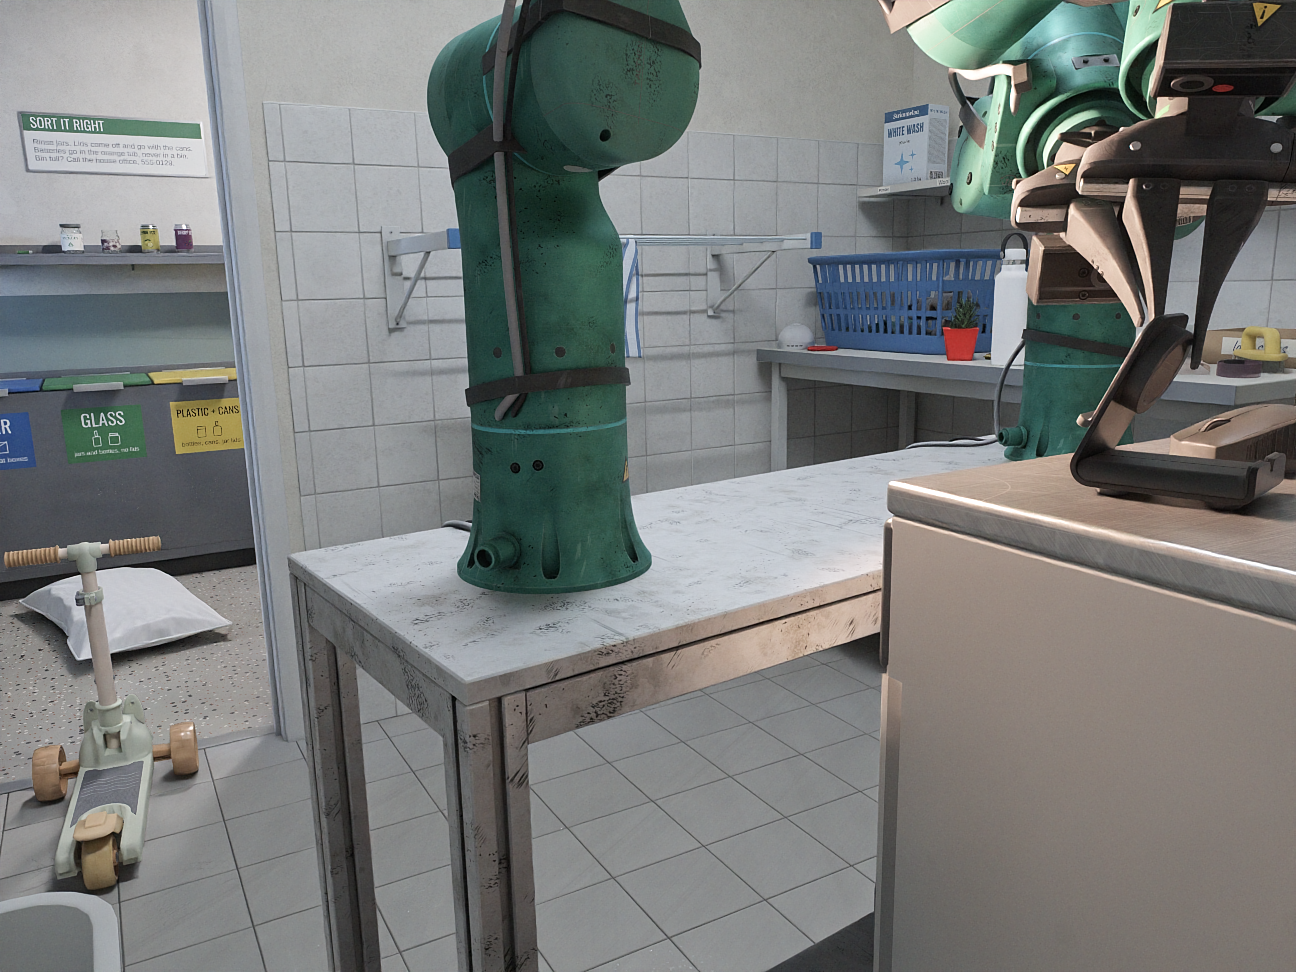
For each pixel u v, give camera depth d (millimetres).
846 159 2967
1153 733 459
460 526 930
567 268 704
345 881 896
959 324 2260
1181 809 452
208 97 2148
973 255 2405
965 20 692
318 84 2209
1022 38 764
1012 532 517
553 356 713
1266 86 510
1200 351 529
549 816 2056
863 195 2944
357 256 2308
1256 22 486
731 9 2695
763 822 2017
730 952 1626
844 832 1974
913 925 623
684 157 2693
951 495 555
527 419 723
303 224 2237
